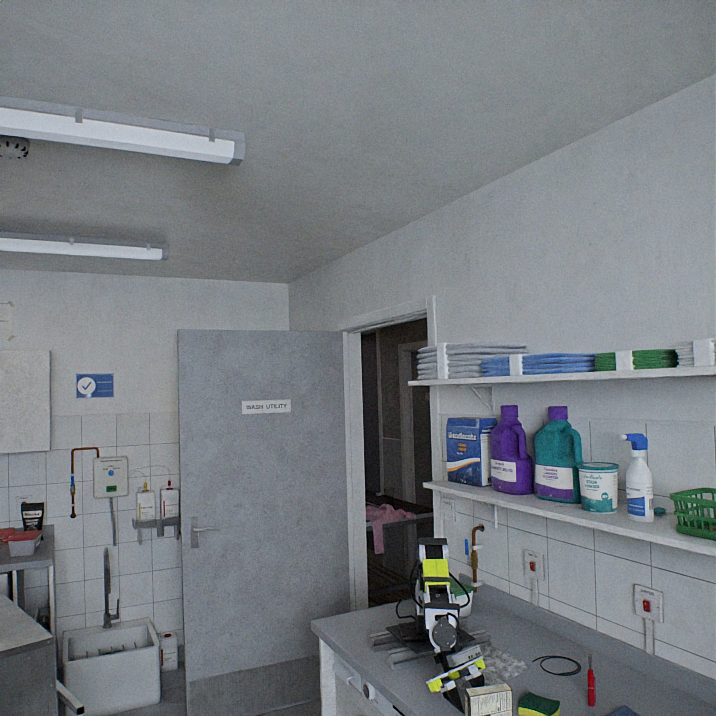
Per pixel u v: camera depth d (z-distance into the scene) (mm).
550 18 1213
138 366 3734
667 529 1375
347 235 2944
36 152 1807
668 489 1561
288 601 3165
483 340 2272
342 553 3311
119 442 3652
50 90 1438
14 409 3142
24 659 1857
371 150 1894
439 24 1230
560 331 1918
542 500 1786
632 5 1168
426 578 1555
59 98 1481
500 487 1939
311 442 3273
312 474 3265
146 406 3742
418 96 1544
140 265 3472
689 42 1300
